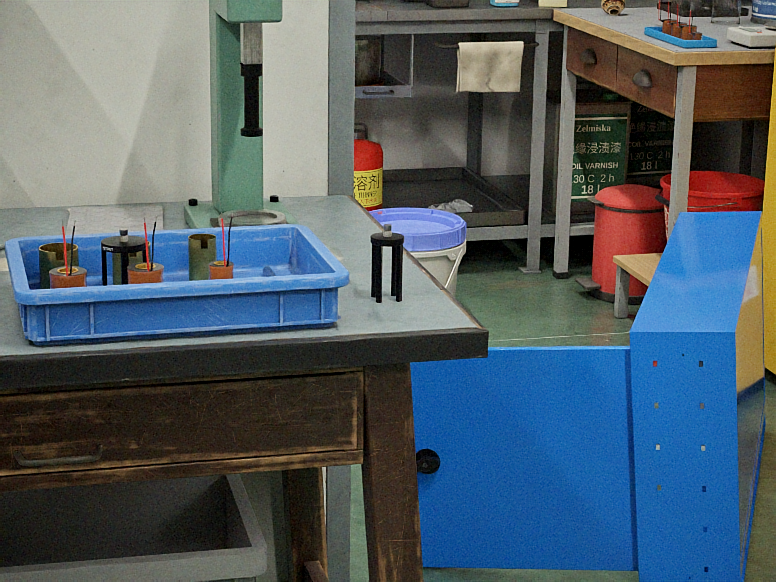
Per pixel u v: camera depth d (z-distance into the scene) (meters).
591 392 3.028
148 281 1.888
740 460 3.049
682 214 3.799
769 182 4.163
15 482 1.898
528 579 3.149
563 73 4.976
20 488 1.902
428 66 5.637
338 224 2.408
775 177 4.131
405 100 5.650
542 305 4.857
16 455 1.877
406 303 2.037
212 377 1.921
